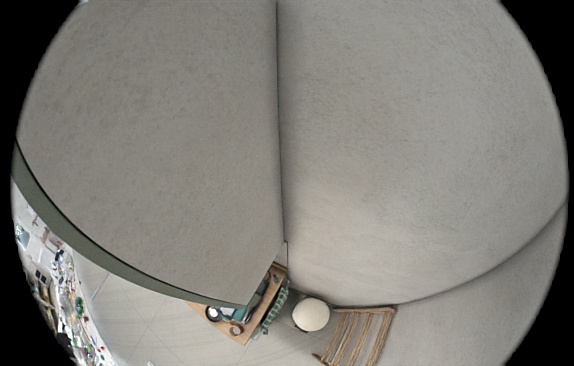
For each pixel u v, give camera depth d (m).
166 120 0.103
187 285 0.179
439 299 0.422
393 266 0.447
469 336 0.143
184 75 0.099
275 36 0.172
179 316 1.286
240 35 0.125
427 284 0.436
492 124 0.100
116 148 0.070
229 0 0.085
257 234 0.366
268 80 0.207
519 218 0.106
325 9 0.127
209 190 0.182
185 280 0.173
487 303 0.158
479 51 0.056
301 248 0.647
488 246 0.198
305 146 0.303
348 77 0.186
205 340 1.147
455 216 0.225
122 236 0.086
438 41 0.089
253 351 1.136
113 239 0.077
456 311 0.283
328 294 1.129
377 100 0.189
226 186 0.211
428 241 0.305
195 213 0.170
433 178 0.214
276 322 1.393
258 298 0.798
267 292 0.913
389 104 0.184
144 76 0.069
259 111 0.219
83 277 1.048
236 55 0.137
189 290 0.184
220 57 0.121
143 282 0.110
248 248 0.343
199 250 0.191
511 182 0.107
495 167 0.125
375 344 0.587
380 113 0.199
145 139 0.091
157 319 1.172
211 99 0.137
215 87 0.135
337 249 0.521
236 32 0.118
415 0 0.065
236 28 0.115
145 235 0.110
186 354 0.957
